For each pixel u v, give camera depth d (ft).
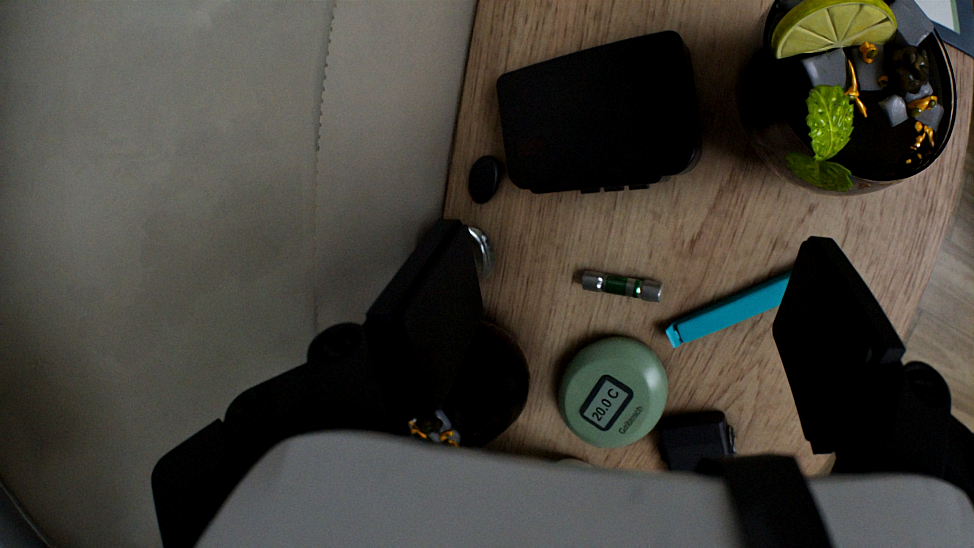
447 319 0.292
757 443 0.759
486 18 0.819
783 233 0.636
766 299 0.657
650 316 0.828
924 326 2.039
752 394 0.743
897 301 0.531
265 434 0.198
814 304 0.229
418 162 0.951
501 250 0.984
